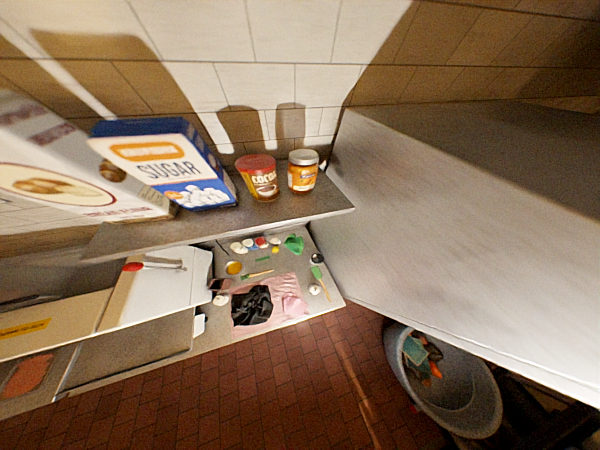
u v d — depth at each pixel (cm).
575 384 14.5
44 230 46.4
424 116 28.6
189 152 19.3
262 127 33.3
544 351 15.6
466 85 36.2
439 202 20.3
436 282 24.8
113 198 22.6
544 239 13.2
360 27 22.6
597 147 20.1
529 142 20.8
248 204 35.4
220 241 88.5
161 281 47.7
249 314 68.2
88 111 23.8
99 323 34.1
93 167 18.9
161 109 25.8
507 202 14.5
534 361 16.6
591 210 11.5
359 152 31.9
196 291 62.3
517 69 35.7
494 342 19.7
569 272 12.6
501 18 25.9
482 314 19.9
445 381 98.4
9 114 13.6
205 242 85.1
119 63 20.1
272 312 70.3
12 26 16.1
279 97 28.6
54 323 33.6
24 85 19.9
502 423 86.7
